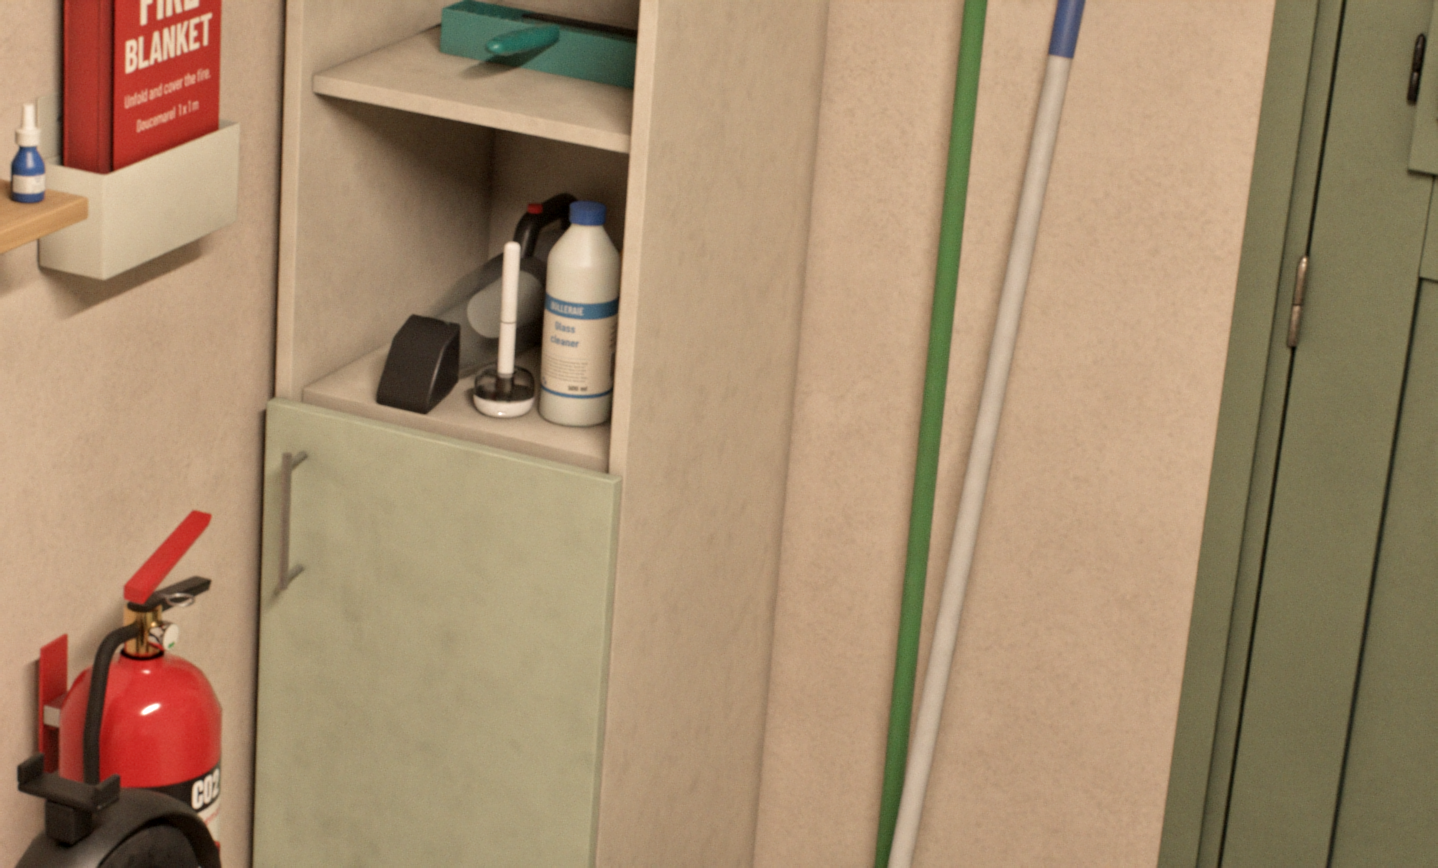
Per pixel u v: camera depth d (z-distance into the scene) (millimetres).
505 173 3812
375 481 3479
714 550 3640
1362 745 3624
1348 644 3585
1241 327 3508
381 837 3614
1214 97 3458
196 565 3488
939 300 3562
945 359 3586
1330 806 3650
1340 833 3666
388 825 3606
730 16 3367
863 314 3693
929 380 3595
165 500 3405
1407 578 3546
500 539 3438
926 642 3785
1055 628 3714
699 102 3345
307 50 3392
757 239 3558
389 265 3646
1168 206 3513
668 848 3709
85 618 3318
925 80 3581
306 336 3517
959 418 3684
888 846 3790
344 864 3646
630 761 3556
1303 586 3585
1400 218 3422
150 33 3078
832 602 3818
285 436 3507
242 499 3544
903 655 3707
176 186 3158
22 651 3230
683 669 3634
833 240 3681
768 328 3640
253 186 3426
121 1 3025
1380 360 3475
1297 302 3479
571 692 3460
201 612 3519
